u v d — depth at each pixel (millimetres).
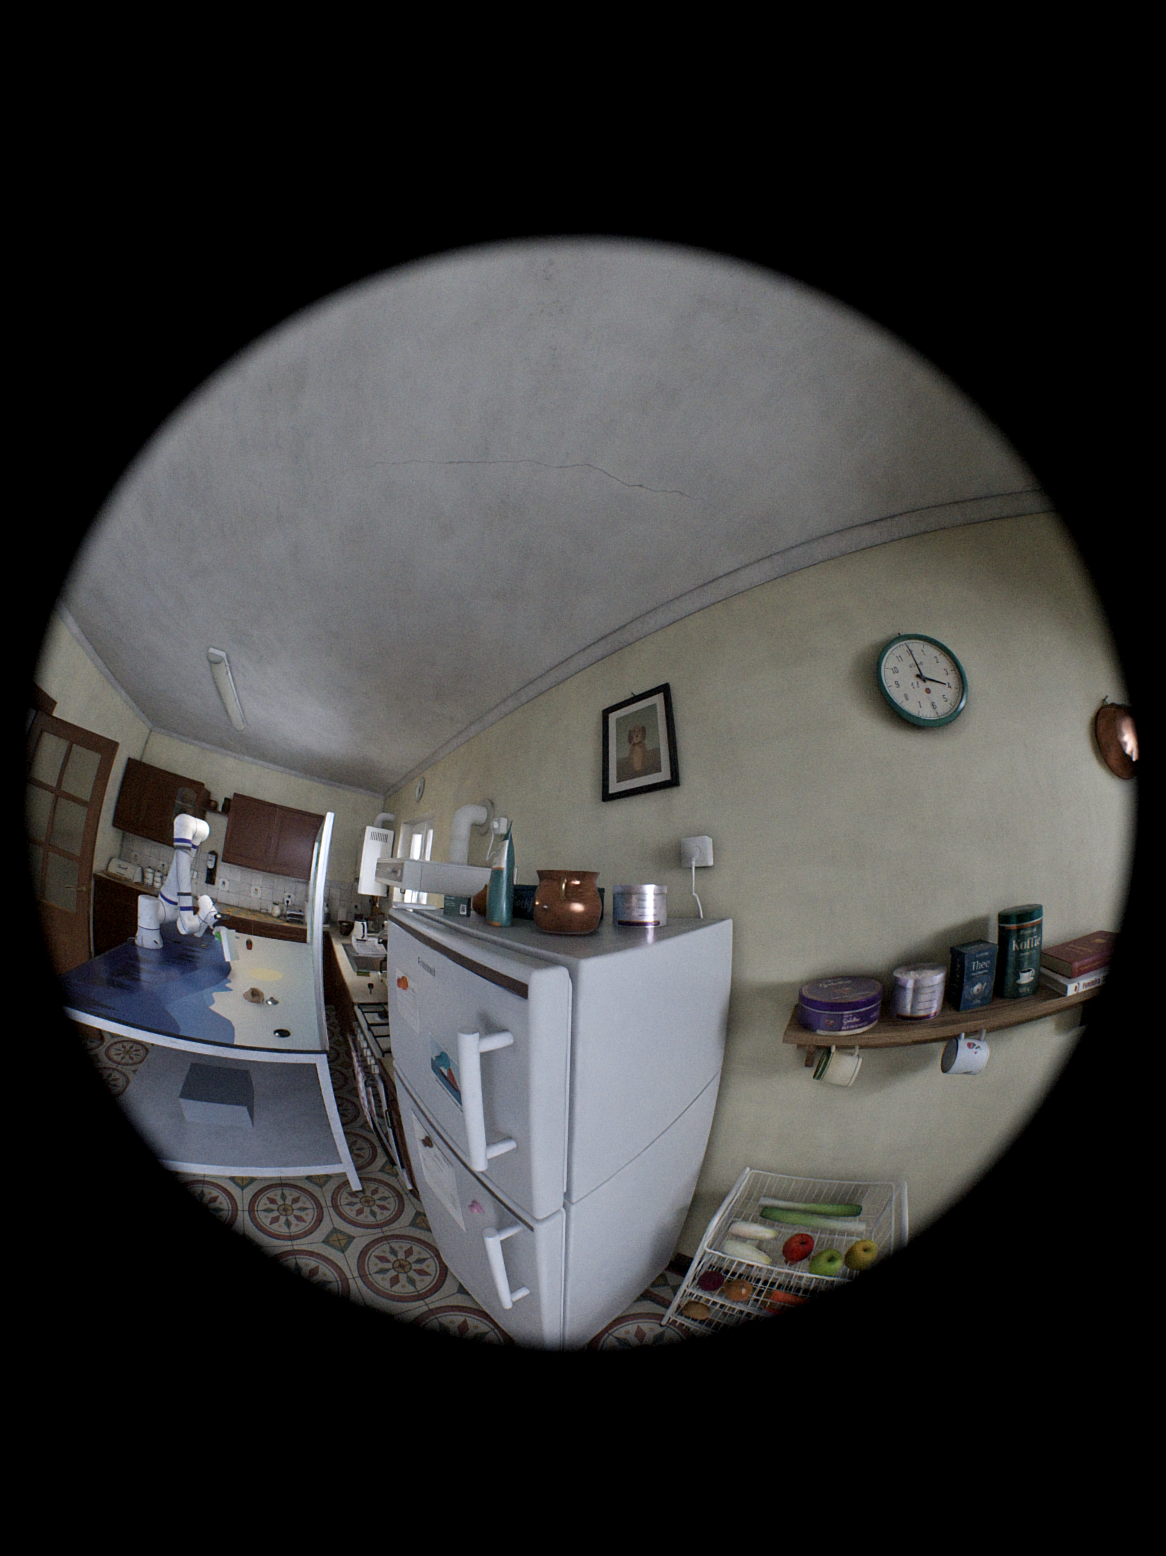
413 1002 468
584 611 1153
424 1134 372
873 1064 346
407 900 2772
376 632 1181
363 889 2720
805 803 672
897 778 509
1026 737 230
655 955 422
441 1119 338
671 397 353
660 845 945
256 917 2065
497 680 1608
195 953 799
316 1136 548
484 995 321
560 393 365
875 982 394
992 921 253
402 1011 506
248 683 1320
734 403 327
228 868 2137
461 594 1045
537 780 1461
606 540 835
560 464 578
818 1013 396
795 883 645
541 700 1611
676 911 852
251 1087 560
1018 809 245
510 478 613
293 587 810
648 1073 362
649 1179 306
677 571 930
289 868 2551
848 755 610
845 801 599
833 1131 317
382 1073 714
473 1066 228
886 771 532
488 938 447
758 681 825
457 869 1255
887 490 367
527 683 1637
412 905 664
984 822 319
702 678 969
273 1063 886
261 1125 407
